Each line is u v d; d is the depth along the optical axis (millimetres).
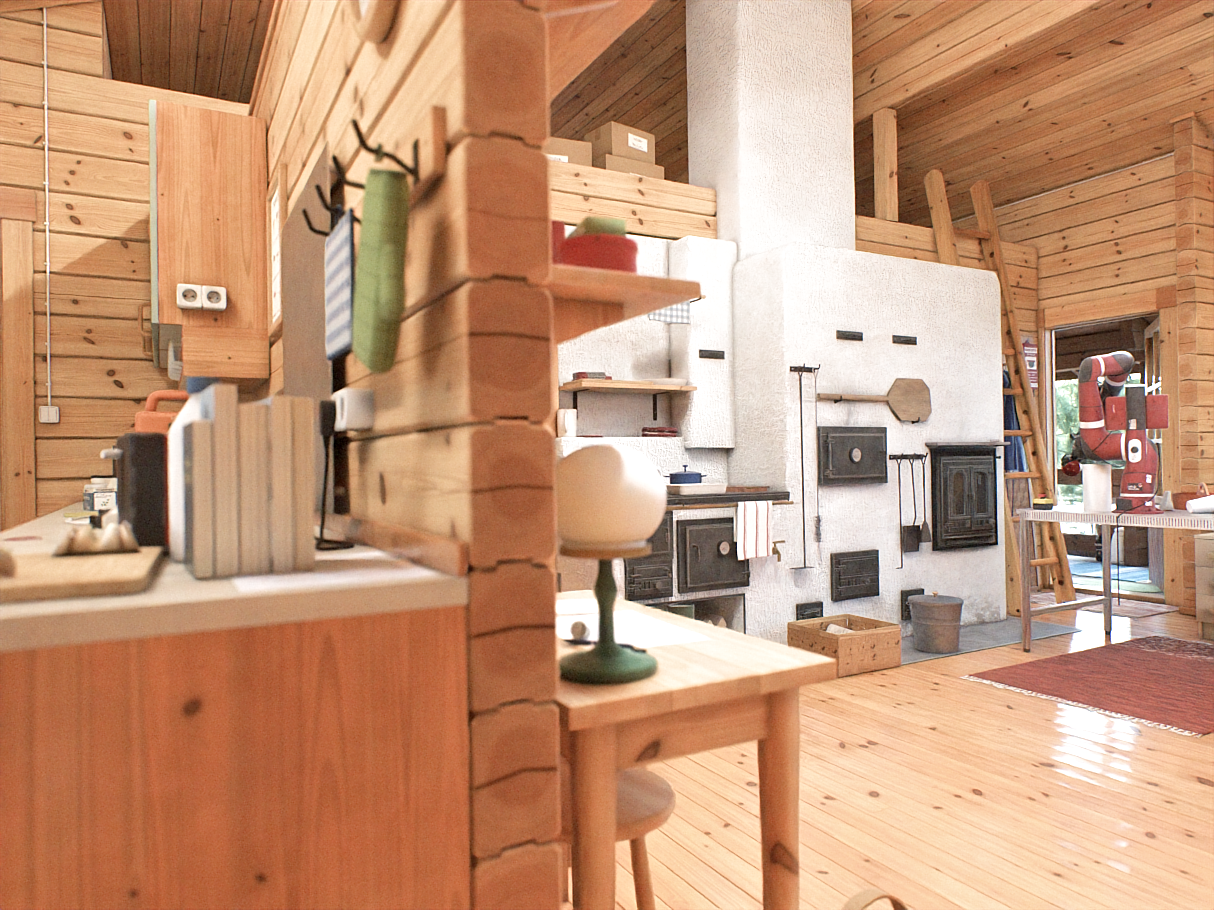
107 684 751
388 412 1235
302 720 832
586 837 1050
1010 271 6169
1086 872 2008
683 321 4279
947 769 2683
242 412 945
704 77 4947
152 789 767
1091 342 8007
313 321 1641
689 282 1093
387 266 923
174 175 2394
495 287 941
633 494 1085
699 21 4983
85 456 3308
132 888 758
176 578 946
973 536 4913
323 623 843
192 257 2414
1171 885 1942
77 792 739
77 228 3305
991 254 5939
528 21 966
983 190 5968
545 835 963
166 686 774
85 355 3315
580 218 4410
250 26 4116
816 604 4313
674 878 2011
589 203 4438
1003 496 5122
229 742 799
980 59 4904
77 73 3324
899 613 4647
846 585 4388
